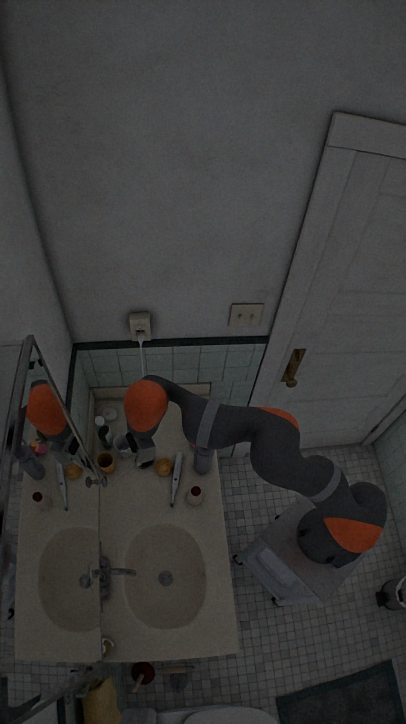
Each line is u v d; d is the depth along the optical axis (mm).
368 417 2286
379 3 551
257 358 1606
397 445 2321
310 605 2004
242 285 1261
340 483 1059
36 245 962
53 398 681
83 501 862
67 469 745
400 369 1831
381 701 1658
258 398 1872
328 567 1385
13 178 760
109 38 601
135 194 937
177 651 1173
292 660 1817
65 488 716
